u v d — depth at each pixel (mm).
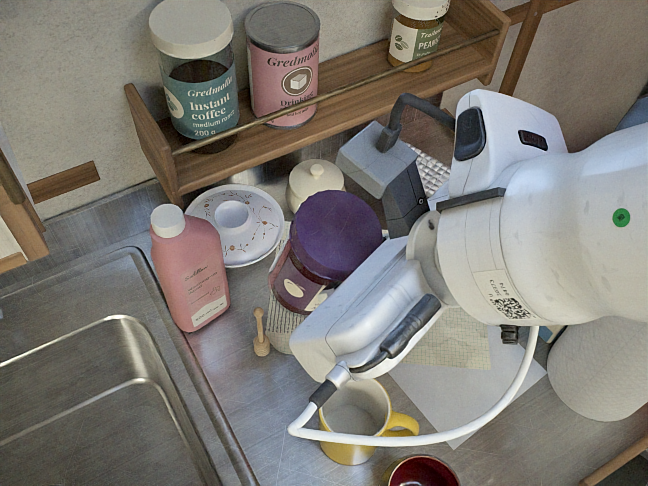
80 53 677
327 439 328
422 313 346
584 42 1195
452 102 1117
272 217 878
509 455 764
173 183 722
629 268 253
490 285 317
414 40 809
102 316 847
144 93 760
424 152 1035
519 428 783
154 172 792
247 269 899
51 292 865
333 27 837
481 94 350
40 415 924
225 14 652
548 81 1236
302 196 888
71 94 709
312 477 742
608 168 261
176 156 761
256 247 848
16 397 866
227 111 717
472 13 865
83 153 781
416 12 774
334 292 416
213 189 902
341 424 771
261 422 777
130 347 909
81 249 889
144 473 902
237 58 793
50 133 734
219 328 846
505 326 345
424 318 346
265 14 721
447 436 341
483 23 854
